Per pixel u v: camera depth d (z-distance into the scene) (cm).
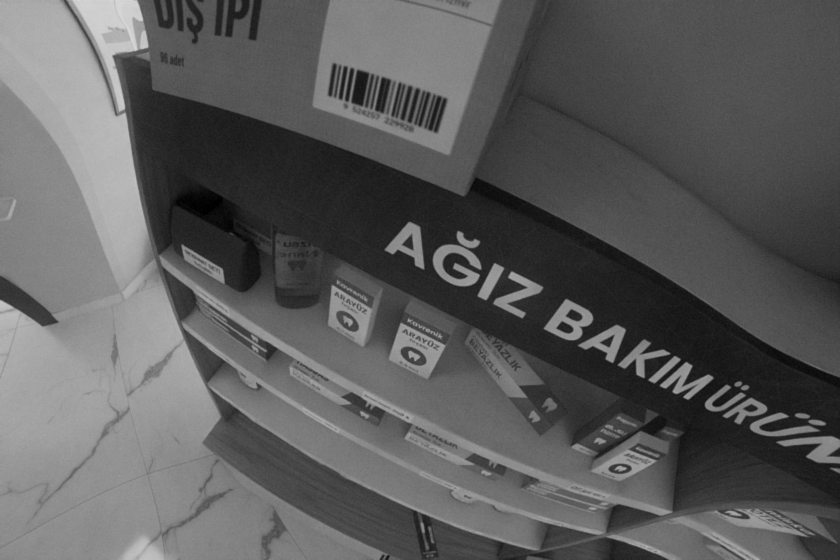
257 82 25.9
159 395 176.8
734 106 34.3
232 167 36.5
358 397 67.7
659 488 48.8
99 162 147.9
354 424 67.6
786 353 25.0
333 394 67.4
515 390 54.9
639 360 30.7
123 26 127.6
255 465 104.3
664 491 48.4
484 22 18.9
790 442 28.4
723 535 44.7
